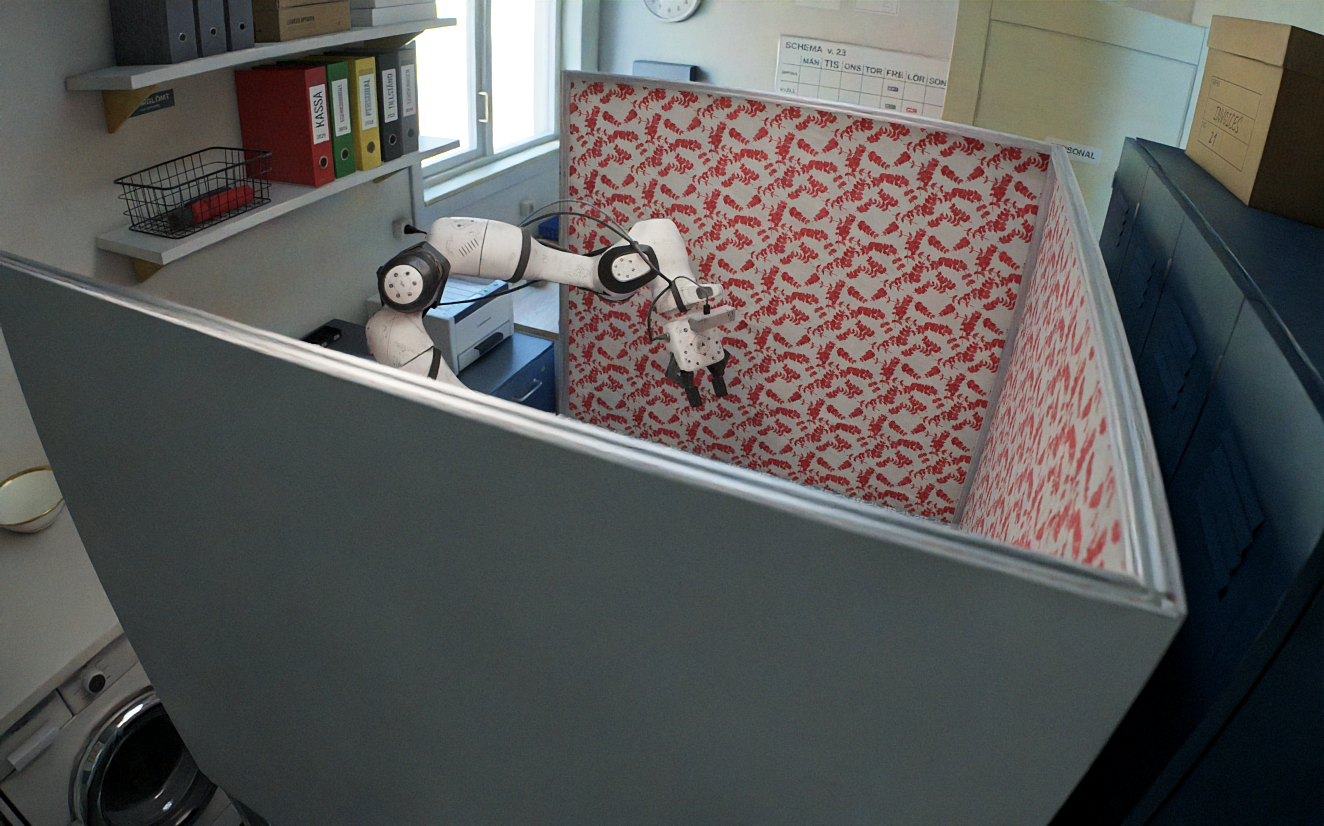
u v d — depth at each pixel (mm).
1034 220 1520
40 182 1480
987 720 424
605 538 475
